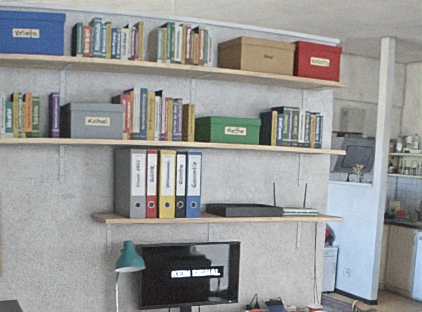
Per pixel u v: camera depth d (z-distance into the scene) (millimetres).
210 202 3214
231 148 2955
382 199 6726
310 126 3132
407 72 7841
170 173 2775
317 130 3161
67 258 2968
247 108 3169
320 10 5367
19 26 2368
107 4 5359
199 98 3047
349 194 7191
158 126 2787
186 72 2801
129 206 2742
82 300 3052
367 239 6950
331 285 7561
